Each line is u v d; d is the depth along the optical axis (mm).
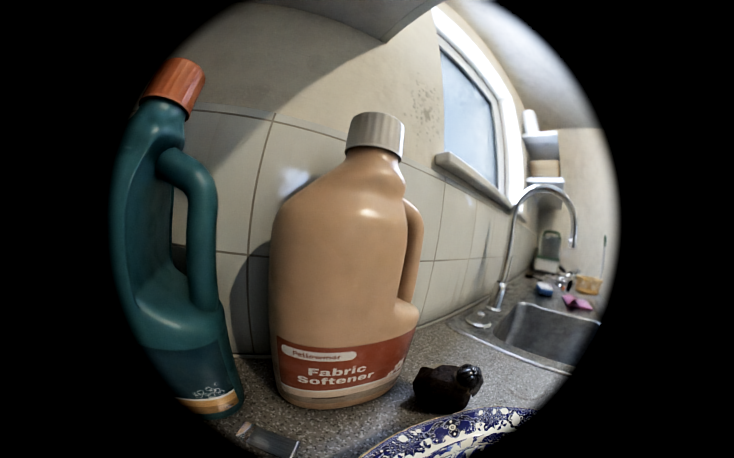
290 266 107
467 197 371
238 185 161
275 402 108
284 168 184
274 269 112
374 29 201
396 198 136
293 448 56
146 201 55
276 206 184
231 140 149
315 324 108
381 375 134
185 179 75
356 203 119
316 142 198
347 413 115
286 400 112
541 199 958
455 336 281
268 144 171
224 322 98
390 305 128
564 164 956
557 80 474
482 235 432
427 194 298
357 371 121
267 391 120
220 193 151
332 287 110
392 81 252
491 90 760
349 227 112
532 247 1086
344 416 111
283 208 117
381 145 134
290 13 142
